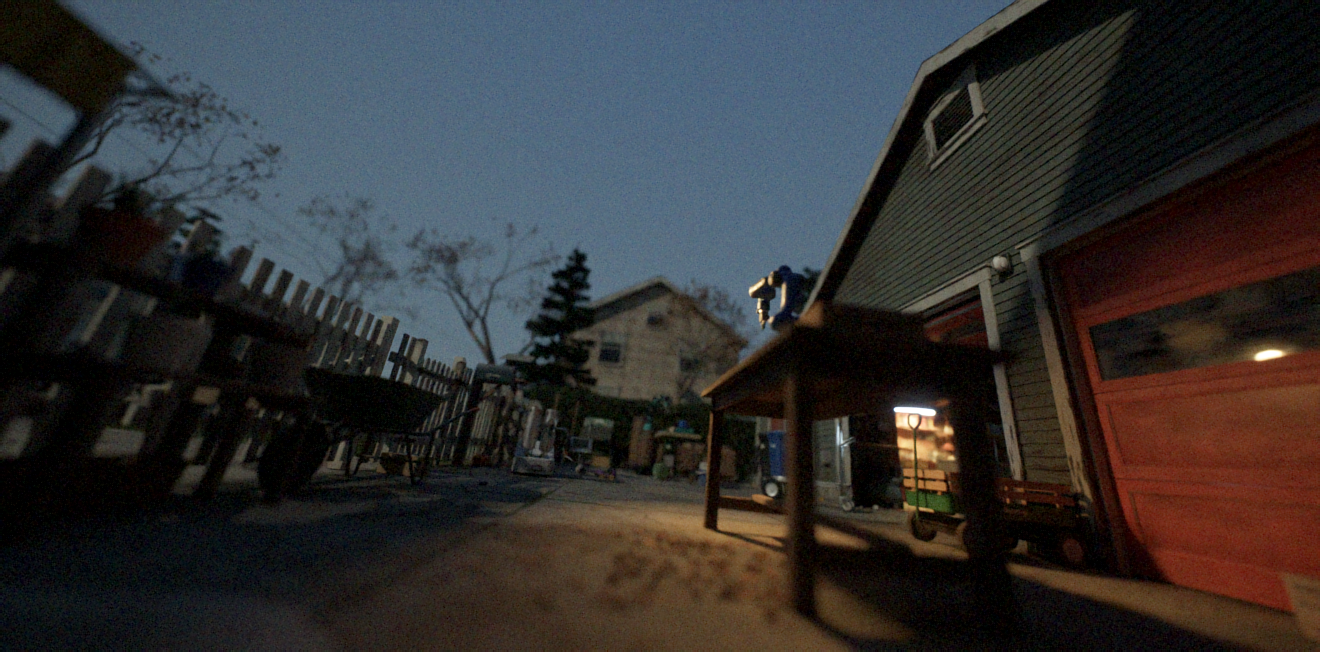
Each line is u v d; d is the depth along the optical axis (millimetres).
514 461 4209
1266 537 1854
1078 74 2877
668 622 901
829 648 864
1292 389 1835
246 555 1008
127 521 1165
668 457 8226
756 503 2280
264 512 1448
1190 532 2101
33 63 895
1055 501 2462
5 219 996
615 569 1255
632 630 840
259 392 1466
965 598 1396
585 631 810
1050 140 3021
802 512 1117
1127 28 2594
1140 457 2344
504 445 5600
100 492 1240
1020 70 3358
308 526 1334
